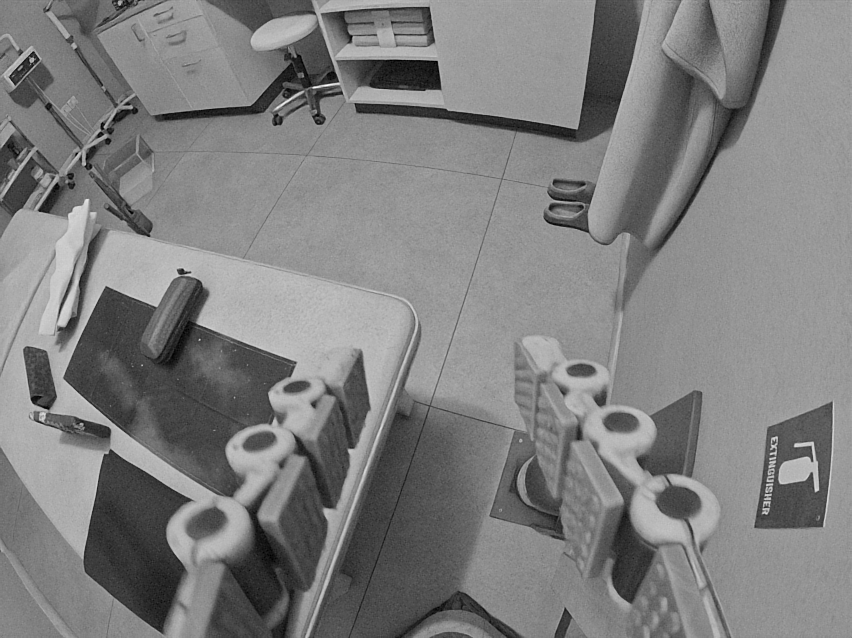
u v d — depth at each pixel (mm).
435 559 955
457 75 1396
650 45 462
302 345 586
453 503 1020
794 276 296
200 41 1468
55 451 549
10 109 1551
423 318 1279
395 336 584
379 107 1750
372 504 1043
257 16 1625
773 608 173
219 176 1766
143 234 1644
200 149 1917
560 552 918
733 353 406
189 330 626
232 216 1616
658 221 759
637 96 542
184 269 697
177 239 1617
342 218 1511
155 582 418
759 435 302
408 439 1116
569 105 1353
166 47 1520
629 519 53
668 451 474
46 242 863
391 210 1495
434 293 1314
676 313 655
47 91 1815
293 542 59
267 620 53
